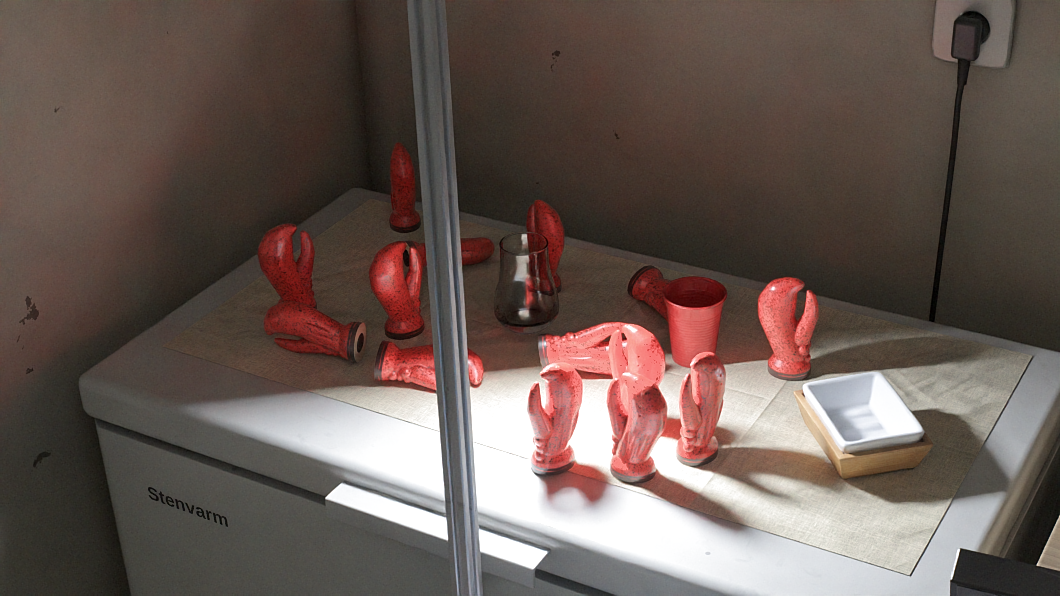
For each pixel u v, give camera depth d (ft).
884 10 5.999
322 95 7.178
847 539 4.951
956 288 6.375
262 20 6.693
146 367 5.954
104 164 6.067
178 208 6.496
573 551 5.020
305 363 5.934
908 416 5.233
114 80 6.013
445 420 4.242
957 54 5.805
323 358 5.960
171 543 6.111
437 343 4.125
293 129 7.048
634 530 5.030
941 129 6.100
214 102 6.543
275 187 7.028
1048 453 5.517
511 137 7.143
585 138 6.945
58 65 5.749
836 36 6.143
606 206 7.053
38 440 6.089
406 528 5.193
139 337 6.141
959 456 5.300
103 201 6.107
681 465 5.310
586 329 5.713
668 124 6.701
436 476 5.310
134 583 6.363
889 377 5.720
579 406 5.249
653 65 6.608
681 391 5.163
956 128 5.958
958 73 5.849
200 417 5.677
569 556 5.037
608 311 6.182
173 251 6.528
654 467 5.249
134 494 6.087
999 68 5.878
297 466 5.505
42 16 5.631
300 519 5.651
